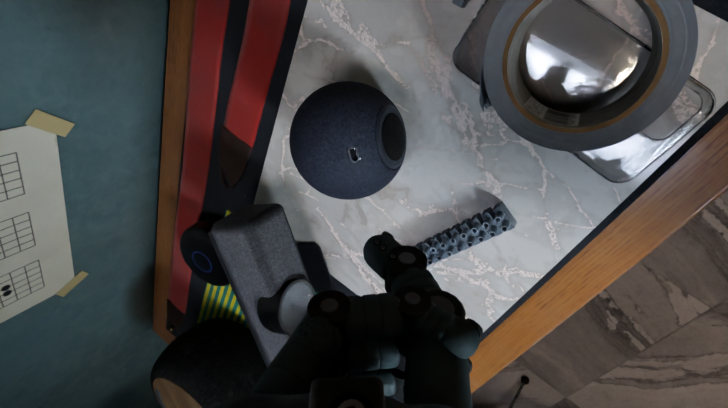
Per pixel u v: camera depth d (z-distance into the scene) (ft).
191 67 1.463
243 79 1.364
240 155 1.524
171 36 1.467
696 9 0.734
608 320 3.861
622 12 0.790
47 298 1.790
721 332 3.395
